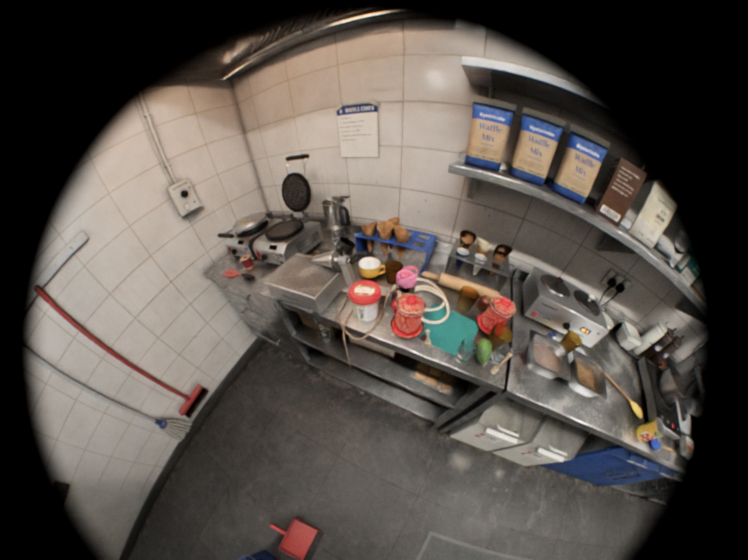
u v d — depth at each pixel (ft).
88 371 1.727
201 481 3.714
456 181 2.229
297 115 2.109
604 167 0.970
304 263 2.644
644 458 1.276
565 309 1.875
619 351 1.936
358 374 4.540
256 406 4.850
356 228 3.571
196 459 4.012
